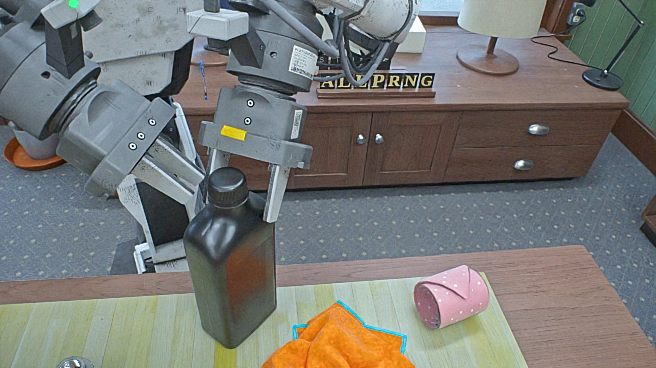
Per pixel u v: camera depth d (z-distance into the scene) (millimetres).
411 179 2007
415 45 2050
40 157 2076
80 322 579
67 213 1862
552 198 2142
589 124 1937
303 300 629
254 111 453
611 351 600
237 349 568
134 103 437
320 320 574
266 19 426
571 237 1955
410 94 1752
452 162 1974
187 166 463
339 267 678
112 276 637
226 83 1753
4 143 2176
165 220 961
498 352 588
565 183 2235
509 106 1798
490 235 1932
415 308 631
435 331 606
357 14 487
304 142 1806
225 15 352
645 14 2353
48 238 1756
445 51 2110
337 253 1802
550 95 1861
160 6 663
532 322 627
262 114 450
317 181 1940
